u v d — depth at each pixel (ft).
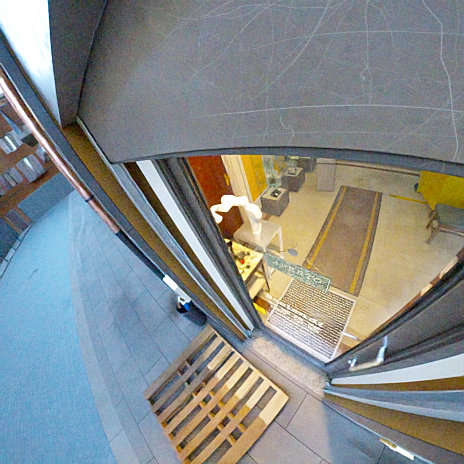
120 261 12.525
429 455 0.461
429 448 0.493
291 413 3.938
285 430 3.648
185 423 4.451
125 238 5.364
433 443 0.492
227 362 5.367
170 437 4.007
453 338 0.703
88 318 9.282
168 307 8.263
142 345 7.102
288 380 4.656
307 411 3.835
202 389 4.904
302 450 3.133
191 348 6.093
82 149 1.414
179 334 7.052
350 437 2.953
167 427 4.192
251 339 6.044
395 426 0.897
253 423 3.808
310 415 3.730
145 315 8.301
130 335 7.656
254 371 4.906
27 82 0.893
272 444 3.468
